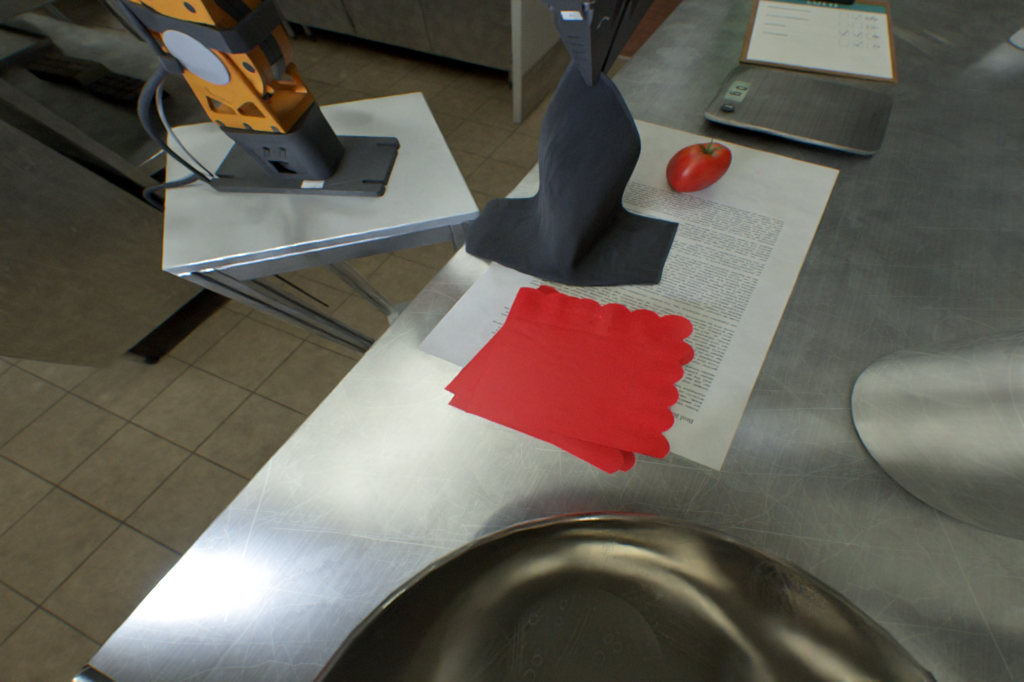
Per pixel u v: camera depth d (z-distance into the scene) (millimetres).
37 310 858
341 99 1872
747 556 168
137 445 1095
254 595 226
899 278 335
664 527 186
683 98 458
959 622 221
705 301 322
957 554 237
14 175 717
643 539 212
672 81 475
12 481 1049
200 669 210
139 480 1051
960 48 512
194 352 1232
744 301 322
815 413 278
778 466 261
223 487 1043
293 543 239
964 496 215
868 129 405
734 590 197
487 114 1819
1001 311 319
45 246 811
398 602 158
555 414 264
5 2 605
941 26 539
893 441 243
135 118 967
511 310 303
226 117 317
